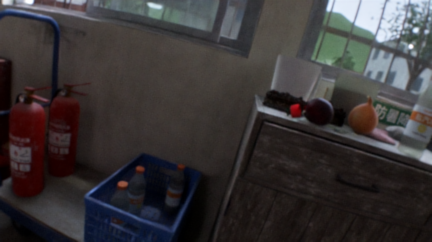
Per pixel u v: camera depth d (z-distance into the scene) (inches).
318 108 21.17
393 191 19.69
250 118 28.89
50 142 37.25
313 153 20.33
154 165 41.55
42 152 32.41
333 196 20.84
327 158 20.20
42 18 33.62
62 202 33.62
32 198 32.02
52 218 29.94
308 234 22.13
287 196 21.65
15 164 29.71
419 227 19.95
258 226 22.89
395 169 19.25
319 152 20.22
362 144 20.12
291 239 22.58
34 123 29.50
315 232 21.95
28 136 29.34
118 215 25.72
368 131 22.26
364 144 20.08
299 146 20.42
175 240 31.03
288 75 28.22
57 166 38.36
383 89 36.53
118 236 26.93
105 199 31.74
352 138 20.42
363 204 20.48
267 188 21.85
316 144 20.11
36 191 32.71
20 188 30.87
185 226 37.67
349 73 37.08
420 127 19.58
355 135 22.85
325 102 21.35
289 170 21.06
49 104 39.72
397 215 20.08
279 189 21.72
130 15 41.54
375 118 21.82
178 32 40.72
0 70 41.90
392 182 19.54
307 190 21.17
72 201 34.59
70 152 39.12
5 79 43.81
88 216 26.93
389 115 33.92
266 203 22.18
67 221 30.44
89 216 26.90
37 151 31.18
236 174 23.32
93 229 27.44
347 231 21.38
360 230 21.07
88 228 27.58
